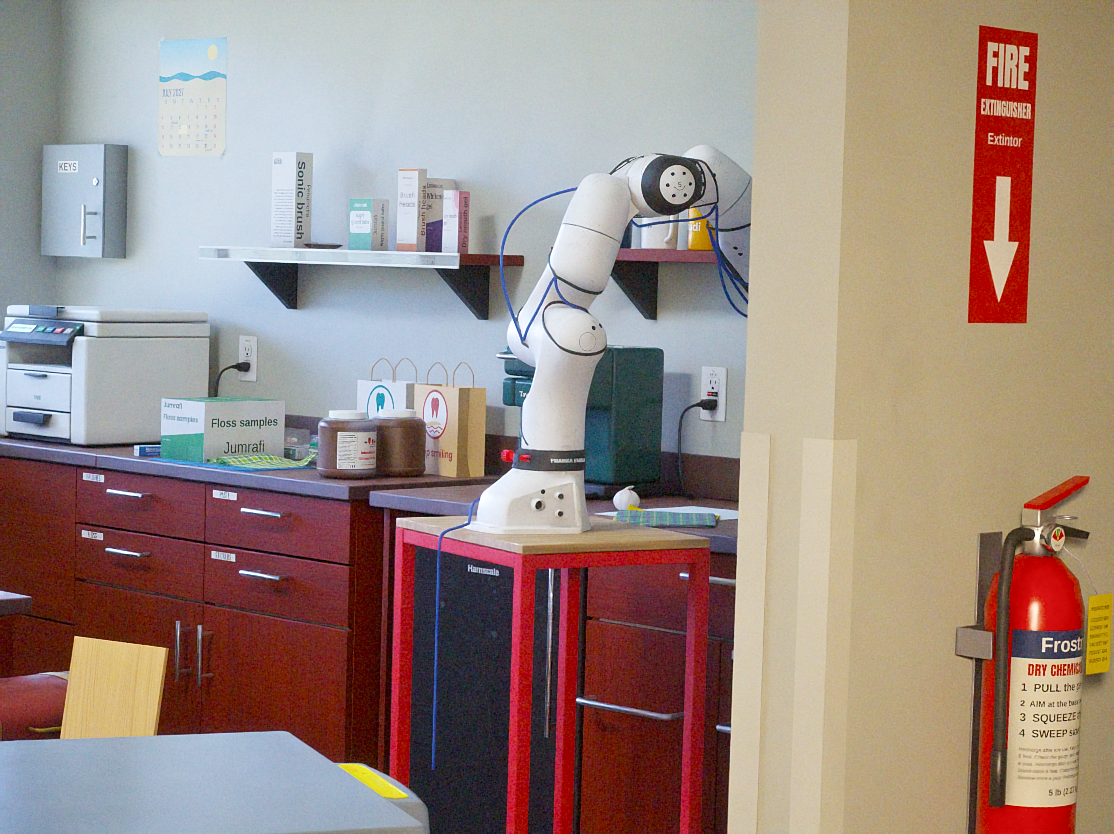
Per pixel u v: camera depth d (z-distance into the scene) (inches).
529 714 172.34
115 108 276.15
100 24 277.67
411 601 186.24
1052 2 115.13
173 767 126.99
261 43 259.12
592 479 215.90
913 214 108.96
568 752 193.89
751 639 109.26
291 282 255.46
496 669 207.81
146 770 126.06
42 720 177.77
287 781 124.48
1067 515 112.35
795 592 107.66
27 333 257.82
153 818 115.54
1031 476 116.31
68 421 253.82
